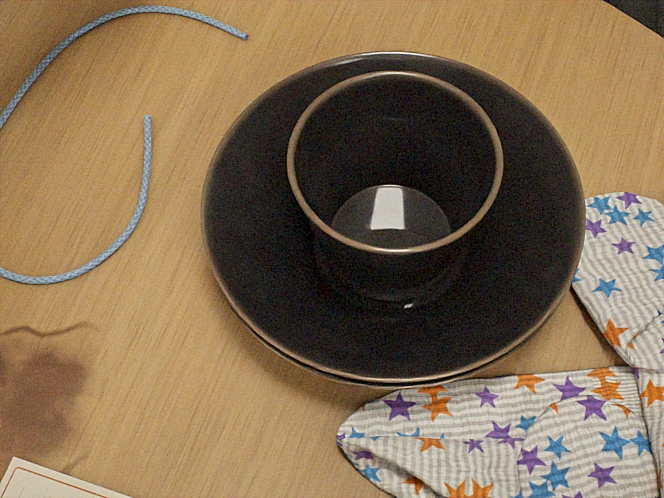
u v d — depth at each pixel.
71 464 0.559
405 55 0.600
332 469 0.555
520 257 0.566
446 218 0.593
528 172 0.581
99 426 0.567
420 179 0.594
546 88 0.659
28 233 0.620
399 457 0.530
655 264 0.588
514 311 0.541
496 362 0.526
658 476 0.529
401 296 0.569
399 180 0.600
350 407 0.570
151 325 0.593
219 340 0.588
